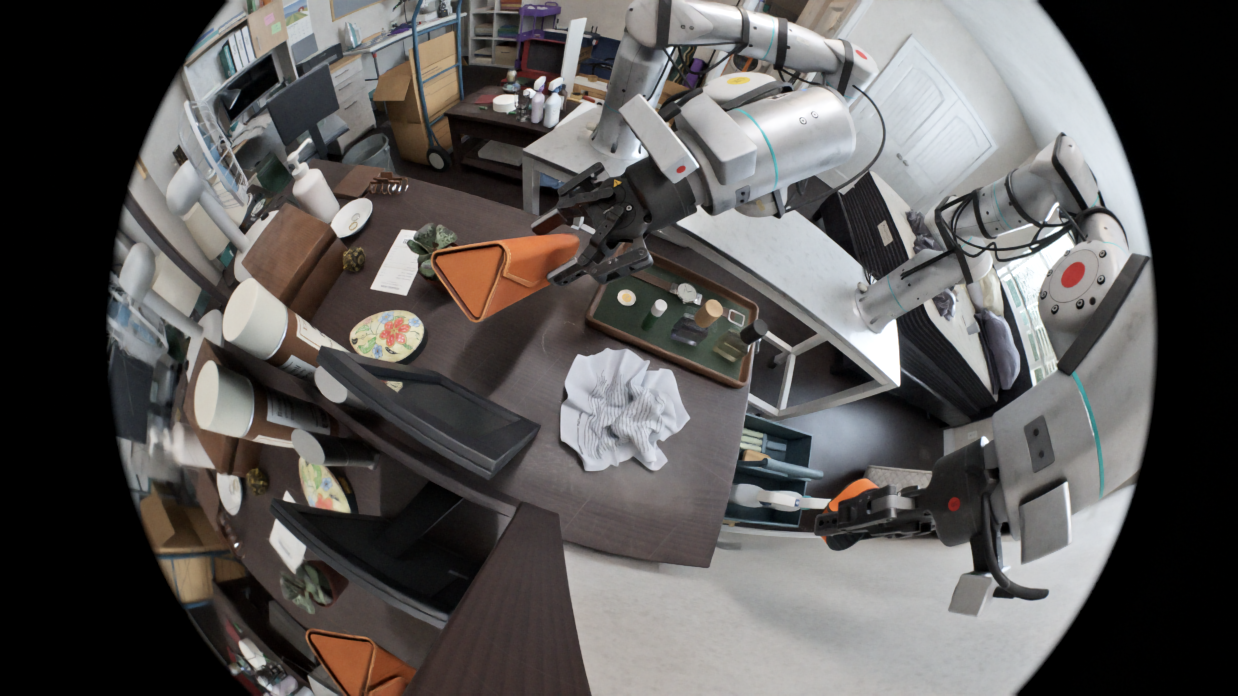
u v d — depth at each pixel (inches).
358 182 15.68
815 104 7.76
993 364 47.11
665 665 4.45
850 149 8.57
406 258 15.45
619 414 14.01
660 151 7.56
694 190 10.09
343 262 13.12
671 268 19.68
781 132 8.26
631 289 18.43
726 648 5.48
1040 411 1.97
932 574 9.62
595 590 8.84
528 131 45.40
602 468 13.84
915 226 53.68
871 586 10.52
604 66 88.34
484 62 84.93
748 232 26.55
